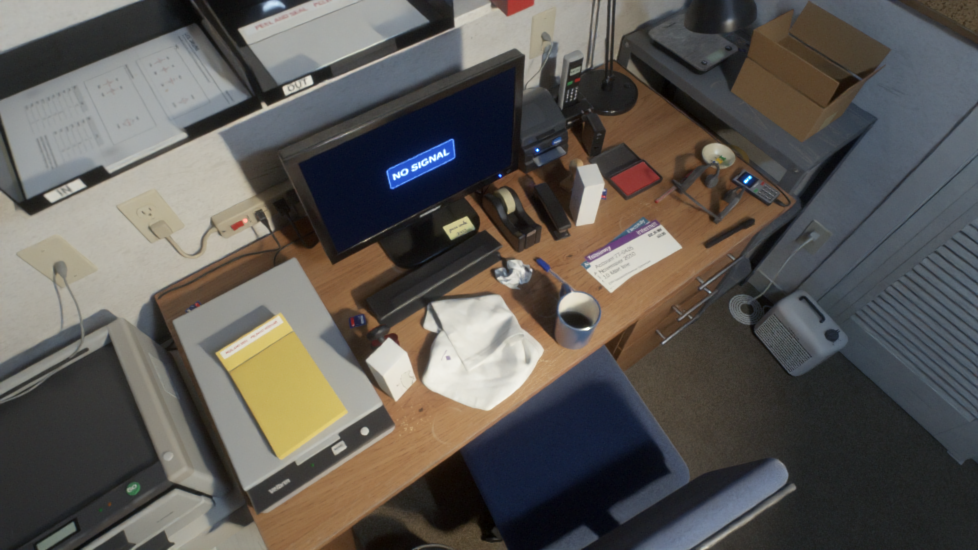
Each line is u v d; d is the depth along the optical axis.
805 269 1.726
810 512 1.558
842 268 1.592
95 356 0.999
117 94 0.697
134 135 0.658
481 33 1.146
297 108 1.004
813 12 1.231
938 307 1.443
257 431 0.903
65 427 0.922
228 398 0.933
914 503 1.567
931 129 1.207
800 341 1.646
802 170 1.199
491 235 1.122
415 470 0.918
